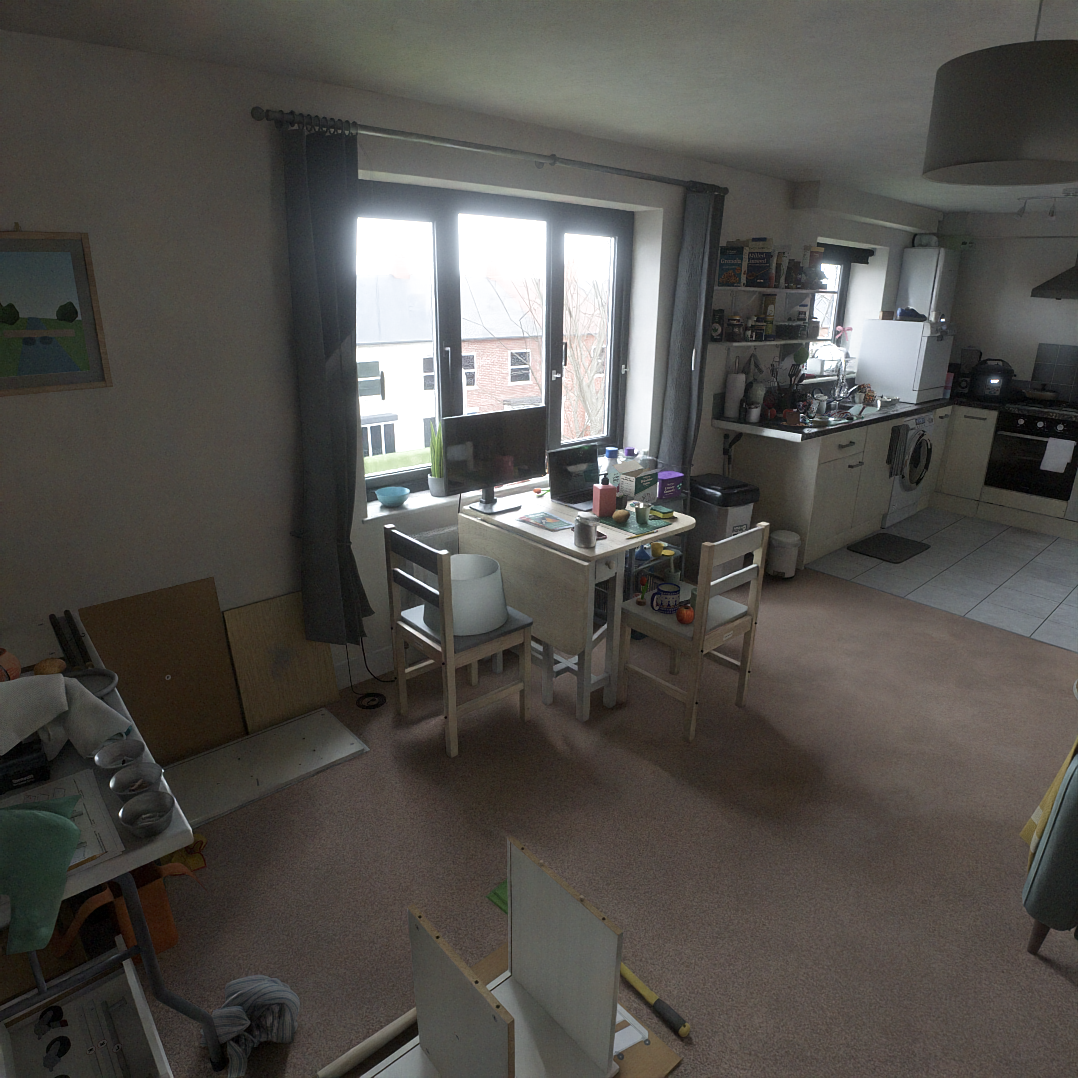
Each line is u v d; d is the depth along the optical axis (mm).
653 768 2566
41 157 1900
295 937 1856
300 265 2362
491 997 1227
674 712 2914
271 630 2731
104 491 2245
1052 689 3082
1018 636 3578
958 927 1892
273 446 2585
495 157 2876
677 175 3610
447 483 2837
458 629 2574
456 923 1913
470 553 3070
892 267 5483
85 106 1934
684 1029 1604
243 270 2350
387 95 2509
